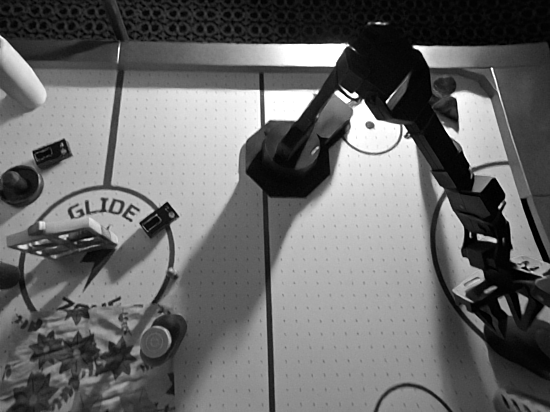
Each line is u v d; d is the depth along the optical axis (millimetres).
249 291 796
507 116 934
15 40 975
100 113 939
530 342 682
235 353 753
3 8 2003
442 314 790
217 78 987
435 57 994
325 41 1989
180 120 939
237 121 943
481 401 739
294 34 2000
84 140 912
